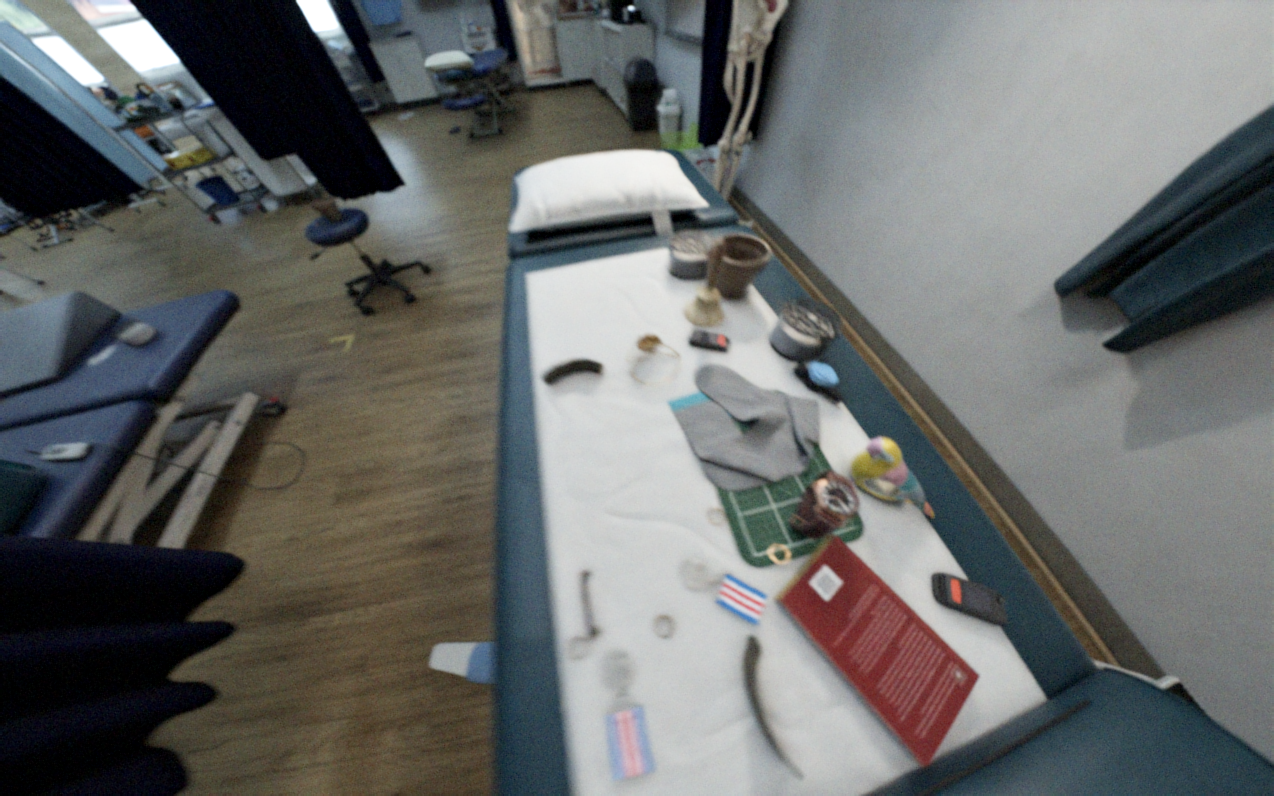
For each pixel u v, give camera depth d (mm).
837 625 297
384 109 5004
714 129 1802
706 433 442
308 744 737
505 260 1997
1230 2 442
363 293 1699
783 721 273
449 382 1429
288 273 2079
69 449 731
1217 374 536
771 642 308
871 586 313
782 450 417
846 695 280
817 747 261
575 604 336
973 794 211
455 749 736
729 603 326
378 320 1715
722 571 345
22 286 2380
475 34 4281
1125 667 721
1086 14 585
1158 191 561
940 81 906
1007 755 227
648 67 2963
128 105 2037
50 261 2649
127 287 2173
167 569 485
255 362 1575
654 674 298
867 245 1327
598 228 805
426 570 981
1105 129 610
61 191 2086
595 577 350
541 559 366
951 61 861
